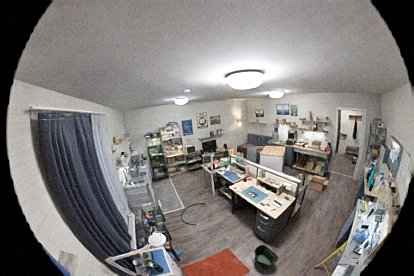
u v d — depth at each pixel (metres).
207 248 1.514
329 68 0.778
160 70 0.904
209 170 3.013
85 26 0.166
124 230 1.094
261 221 1.465
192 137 4.862
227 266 1.121
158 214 1.875
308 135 3.496
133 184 2.316
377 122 1.046
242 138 6.119
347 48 0.333
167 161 4.183
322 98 2.824
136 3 0.200
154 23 0.338
